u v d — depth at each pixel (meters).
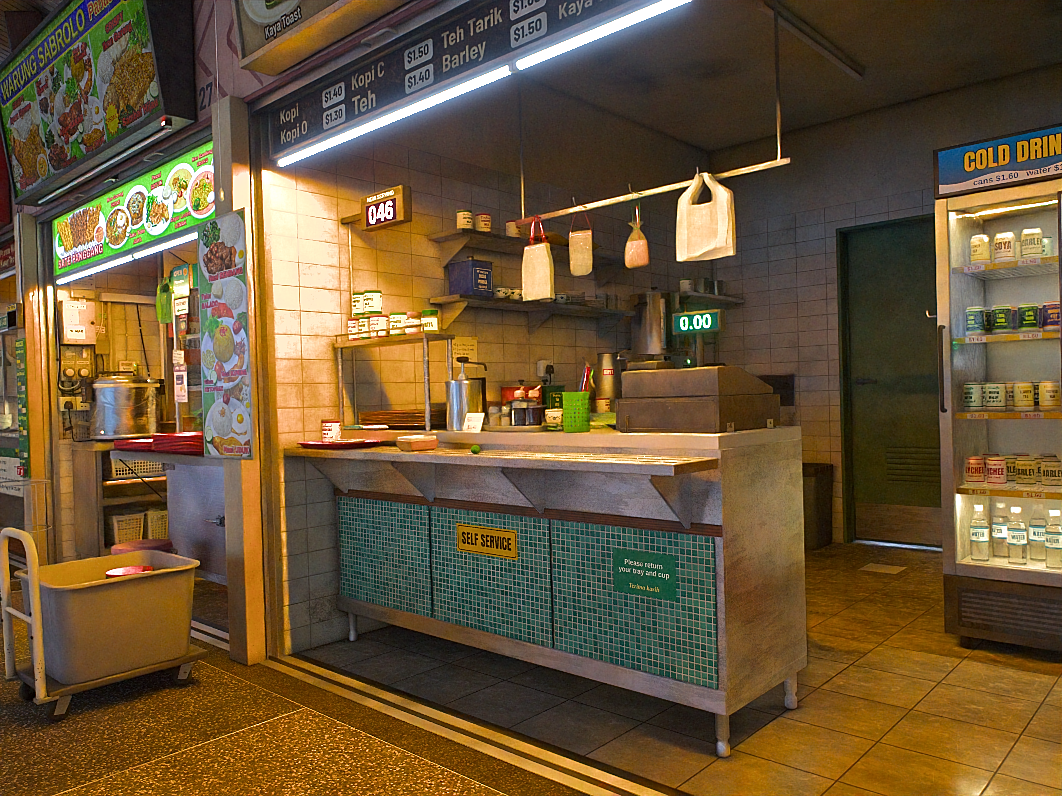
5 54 5.047
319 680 2.928
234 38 3.172
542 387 4.185
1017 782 2.044
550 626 2.606
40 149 4.288
